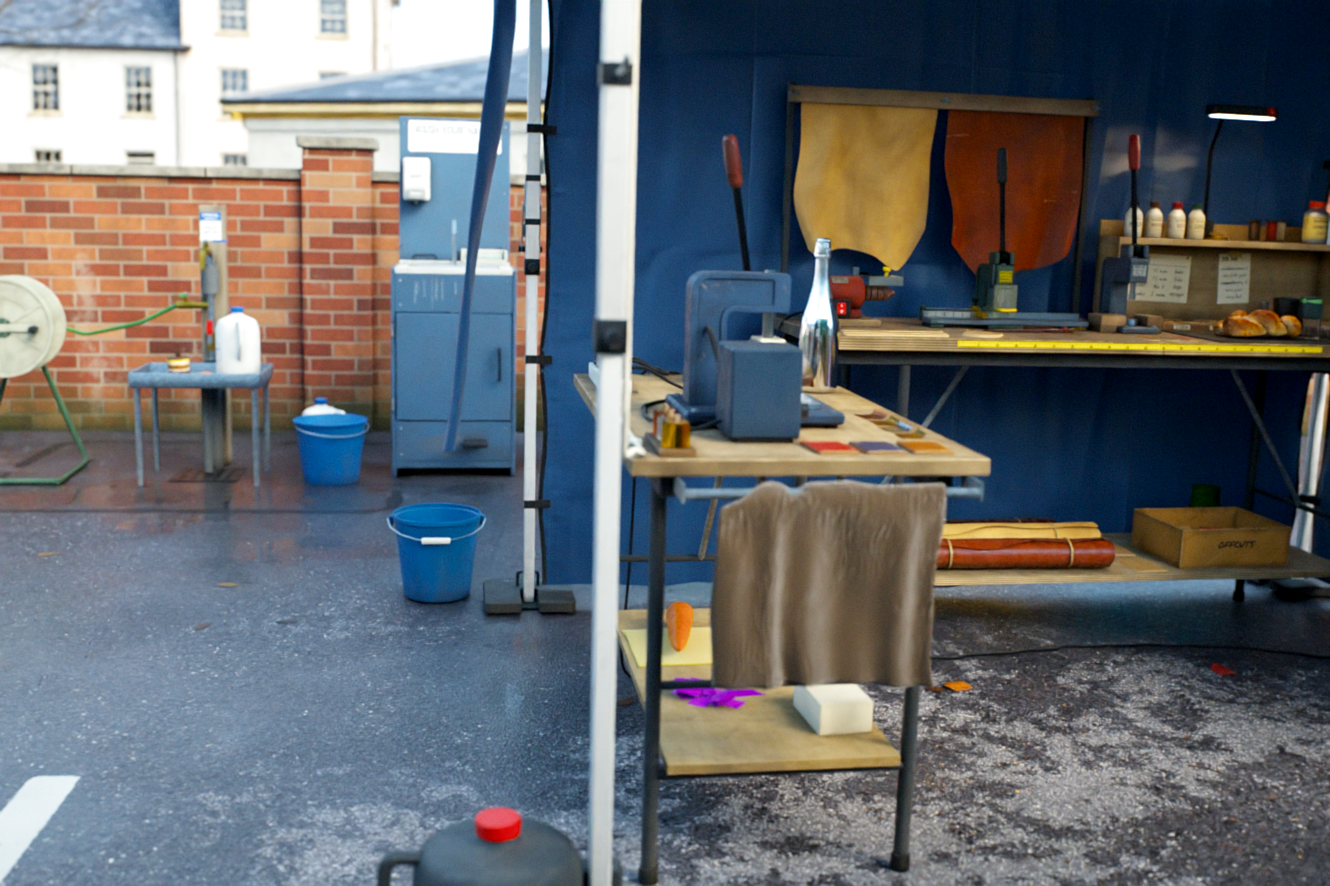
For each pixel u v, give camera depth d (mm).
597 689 1855
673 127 3729
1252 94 3986
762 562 2016
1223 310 3992
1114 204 3989
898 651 2086
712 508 2916
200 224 5569
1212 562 3606
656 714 2230
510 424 5661
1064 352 3284
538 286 6718
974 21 3808
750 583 2020
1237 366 3418
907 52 3790
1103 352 3299
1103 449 4114
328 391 6595
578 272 3767
